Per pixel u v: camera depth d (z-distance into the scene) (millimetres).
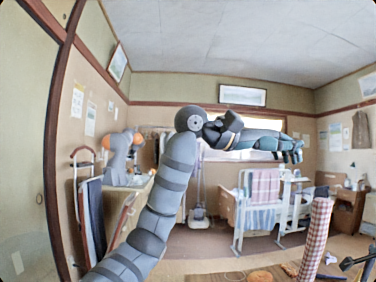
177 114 353
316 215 425
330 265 488
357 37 1455
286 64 2630
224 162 3262
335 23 1387
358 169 2273
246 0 1415
